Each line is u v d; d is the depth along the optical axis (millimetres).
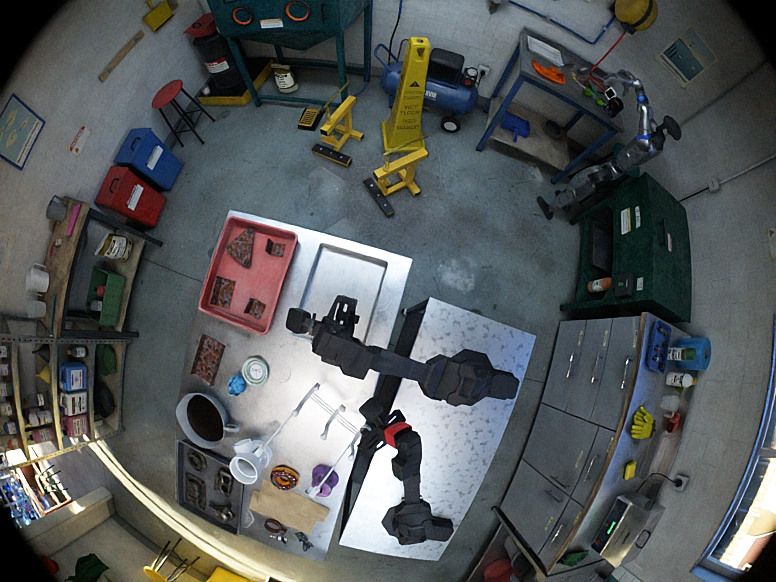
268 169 1841
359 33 1538
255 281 885
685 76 686
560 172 1881
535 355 1846
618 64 1019
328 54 1803
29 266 604
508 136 1798
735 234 715
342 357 478
